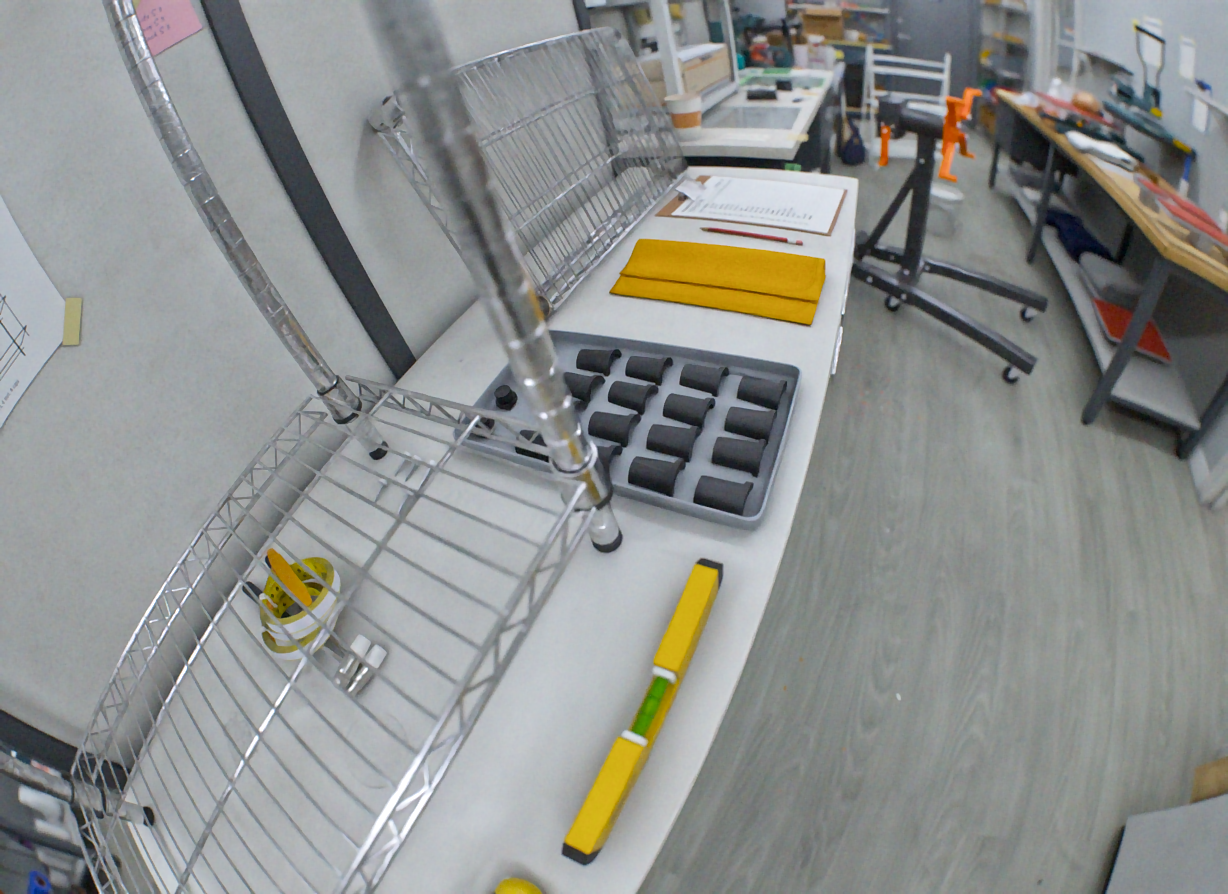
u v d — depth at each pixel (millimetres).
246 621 411
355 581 284
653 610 347
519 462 458
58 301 216
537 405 258
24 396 200
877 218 2315
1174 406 868
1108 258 1314
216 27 238
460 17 503
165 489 363
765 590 336
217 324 386
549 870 234
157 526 358
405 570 417
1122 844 338
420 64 124
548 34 667
